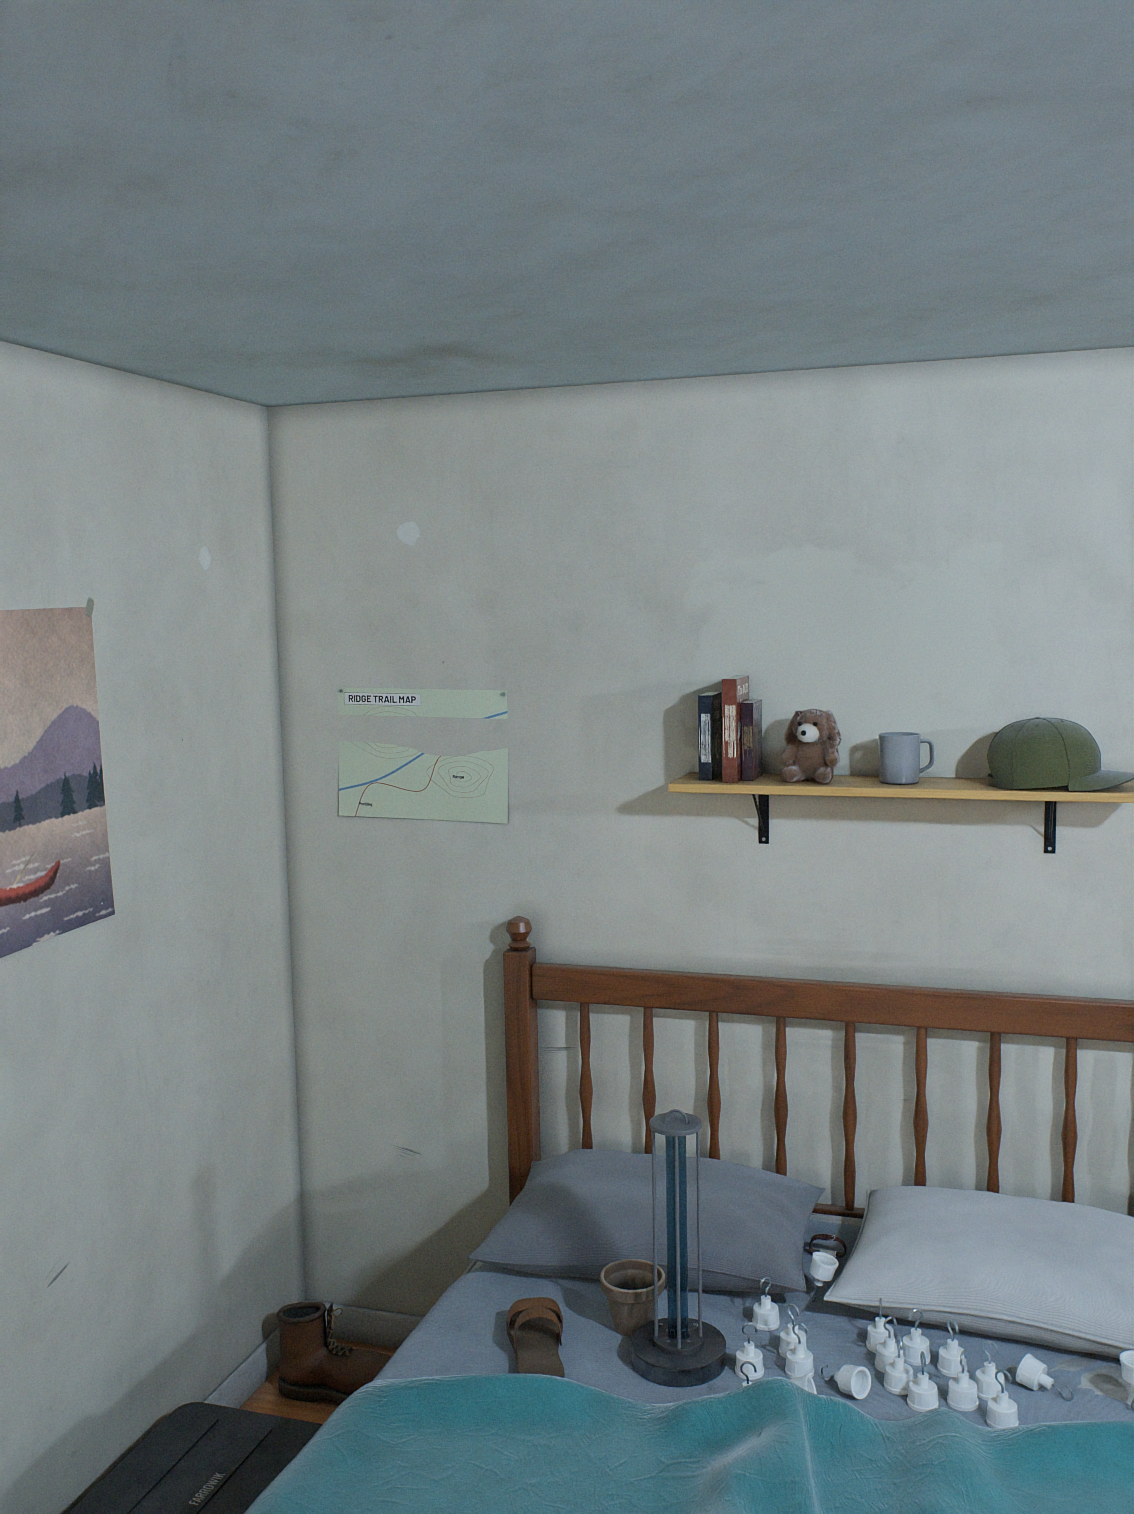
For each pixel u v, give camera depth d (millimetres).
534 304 2126
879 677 2841
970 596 2768
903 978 2896
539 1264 2580
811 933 2944
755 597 2899
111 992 2672
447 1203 3284
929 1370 2291
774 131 1374
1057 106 1320
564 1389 2186
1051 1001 2745
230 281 1942
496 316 2211
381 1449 2084
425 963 3230
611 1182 2725
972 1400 2169
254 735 3161
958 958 2857
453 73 1209
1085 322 2378
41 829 2471
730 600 2916
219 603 3014
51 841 2497
